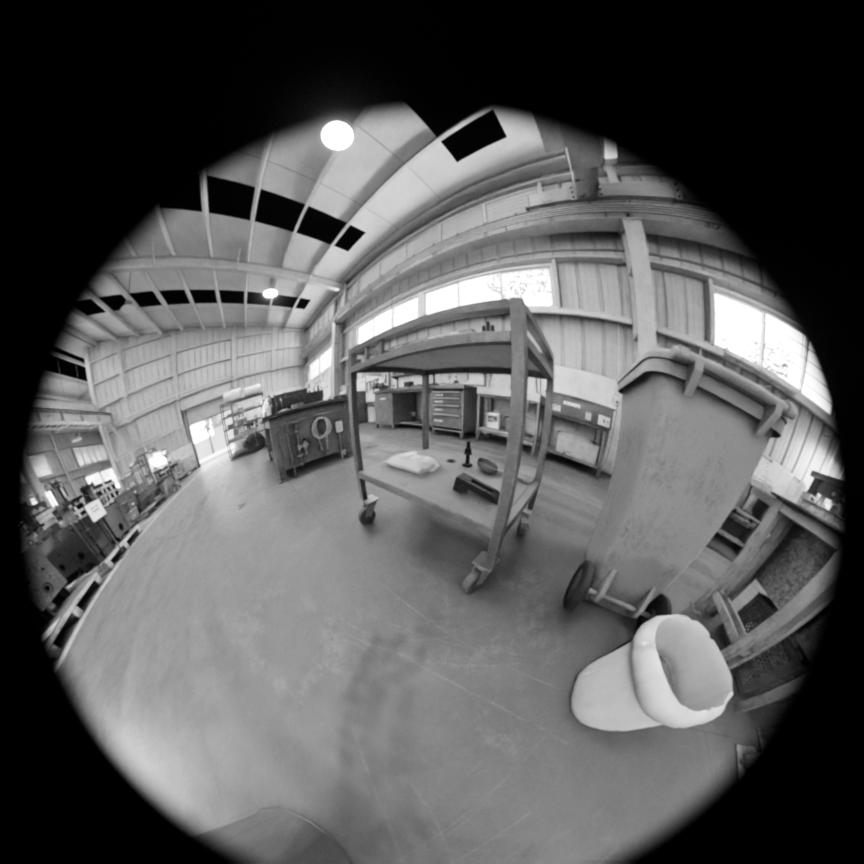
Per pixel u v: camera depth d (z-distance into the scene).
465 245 0.990
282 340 5.211
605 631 0.412
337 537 0.932
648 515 0.302
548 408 0.639
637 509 0.328
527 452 2.399
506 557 0.826
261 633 0.406
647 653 0.120
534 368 0.554
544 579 0.696
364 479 0.872
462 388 2.392
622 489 0.431
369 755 0.163
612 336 1.055
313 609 0.563
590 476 1.811
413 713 0.294
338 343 4.423
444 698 0.338
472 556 0.841
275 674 0.298
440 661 0.447
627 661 0.162
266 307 2.718
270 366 5.582
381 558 0.826
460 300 2.047
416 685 0.375
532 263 0.941
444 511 0.617
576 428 1.935
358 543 0.902
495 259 1.101
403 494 0.720
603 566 0.469
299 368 6.979
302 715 0.216
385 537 0.947
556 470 1.858
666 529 0.259
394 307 2.829
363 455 2.149
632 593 0.386
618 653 0.211
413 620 0.578
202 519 0.965
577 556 0.784
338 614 0.567
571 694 0.259
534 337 0.352
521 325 0.235
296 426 1.473
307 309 4.035
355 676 0.378
